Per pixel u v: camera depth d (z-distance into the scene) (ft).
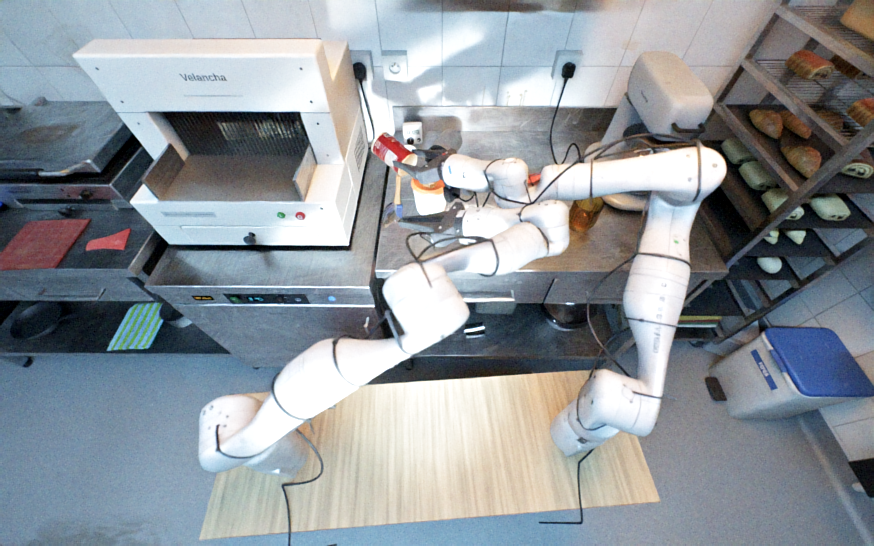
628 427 1.917
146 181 2.943
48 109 3.725
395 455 2.705
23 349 5.218
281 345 4.479
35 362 5.776
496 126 4.485
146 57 2.619
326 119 3.009
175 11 3.540
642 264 2.032
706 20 3.563
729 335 5.182
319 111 2.951
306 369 1.631
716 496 4.644
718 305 5.044
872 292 4.339
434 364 5.728
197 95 2.849
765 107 3.924
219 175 3.289
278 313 3.783
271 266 3.469
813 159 3.169
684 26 3.608
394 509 2.502
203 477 4.797
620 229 3.522
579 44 3.753
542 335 5.317
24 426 5.193
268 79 2.740
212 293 3.430
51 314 5.547
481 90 4.162
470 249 1.717
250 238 3.352
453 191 2.919
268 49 2.646
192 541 4.388
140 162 3.757
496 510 2.496
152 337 5.277
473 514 2.482
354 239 3.673
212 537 2.412
